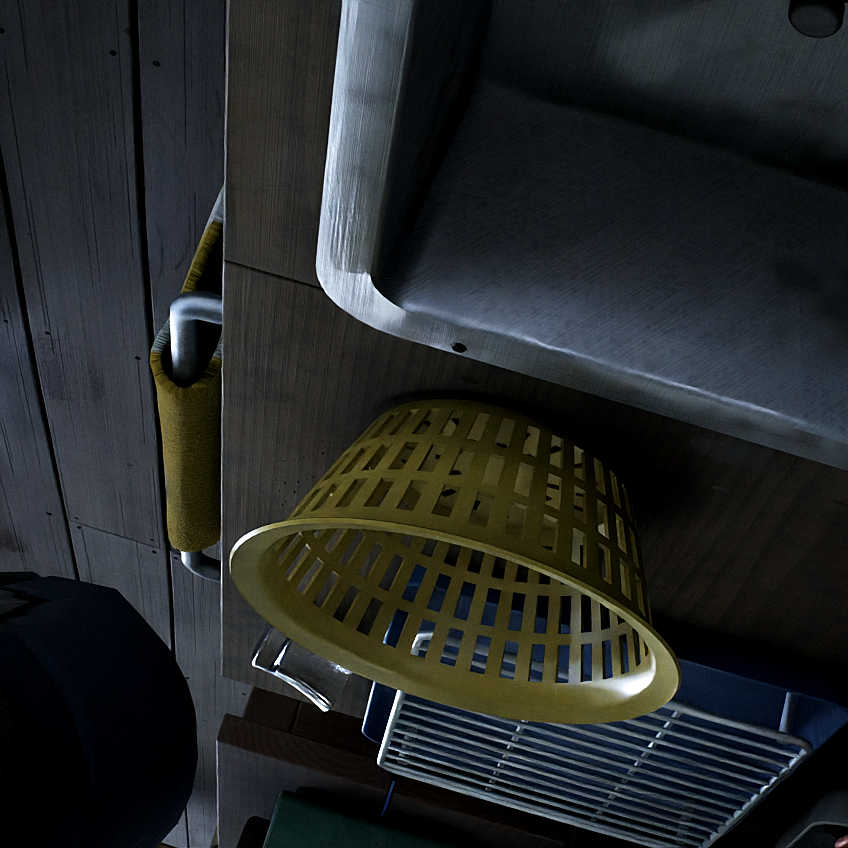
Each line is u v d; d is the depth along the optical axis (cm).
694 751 113.3
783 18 77.9
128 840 9.7
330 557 98.2
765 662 107.5
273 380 94.4
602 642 97.1
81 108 219.0
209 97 209.9
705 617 106.1
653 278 85.0
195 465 117.7
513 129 87.1
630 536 90.6
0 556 372.6
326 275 82.8
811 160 86.0
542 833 150.0
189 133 217.6
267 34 69.0
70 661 9.5
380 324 85.4
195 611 368.6
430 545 107.6
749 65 81.3
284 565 95.3
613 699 95.6
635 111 86.5
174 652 401.5
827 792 122.9
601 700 96.4
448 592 101.5
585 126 87.5
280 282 85.4
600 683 96.7
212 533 128.9
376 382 91.5
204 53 202.6
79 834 9.2
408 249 84.2
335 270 82.2
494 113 87.3
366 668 100.8
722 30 79.7
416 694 101.9
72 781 9.1
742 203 86.7
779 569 97.8
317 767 150.3
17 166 234.9
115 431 300.5
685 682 114.8
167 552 345.3
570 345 83.5
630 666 94.4
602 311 84.2
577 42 83.2
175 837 563.8
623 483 92.0
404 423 93.8
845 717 108.7
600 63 84.1
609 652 113.7
